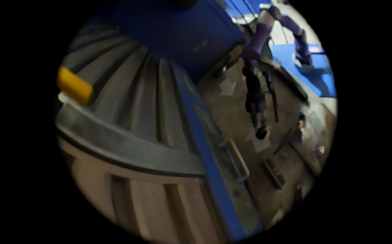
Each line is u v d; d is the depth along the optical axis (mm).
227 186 178
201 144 238
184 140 234
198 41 676
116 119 138
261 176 309
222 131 540
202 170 181
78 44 110
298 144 254
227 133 515
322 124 183
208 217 109
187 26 583
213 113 631
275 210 172
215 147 268
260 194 266
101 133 90
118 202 74
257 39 238
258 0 1416
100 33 216
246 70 294
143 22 477
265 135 364
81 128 67
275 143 334
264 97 301
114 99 154
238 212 126
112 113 135
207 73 836
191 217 98
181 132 247
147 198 87
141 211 67
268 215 175
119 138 109
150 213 71
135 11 396
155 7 425
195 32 625
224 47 745
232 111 549
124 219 56
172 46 657
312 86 283
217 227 95
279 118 361
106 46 221
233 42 727
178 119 276
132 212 62
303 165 197
